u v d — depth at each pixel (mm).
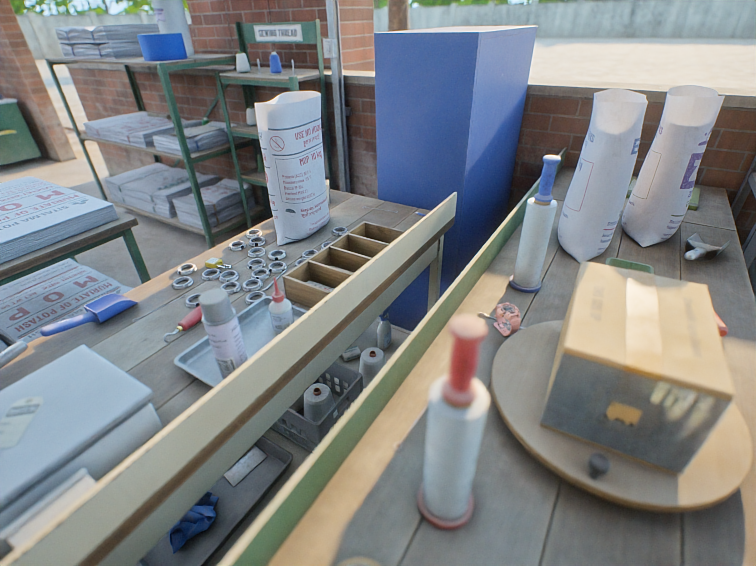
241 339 885
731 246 1380
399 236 1330
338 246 1330
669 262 1303
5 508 600
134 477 657
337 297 1042
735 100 1678
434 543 625
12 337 1965
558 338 942
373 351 1700
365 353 1704
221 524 1284
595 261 1319
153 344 1030
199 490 853
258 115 1254
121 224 1962
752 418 799
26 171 5202
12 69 4978
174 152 2950
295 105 1259
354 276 1092
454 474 568
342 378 1626
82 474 632
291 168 1336
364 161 2843
